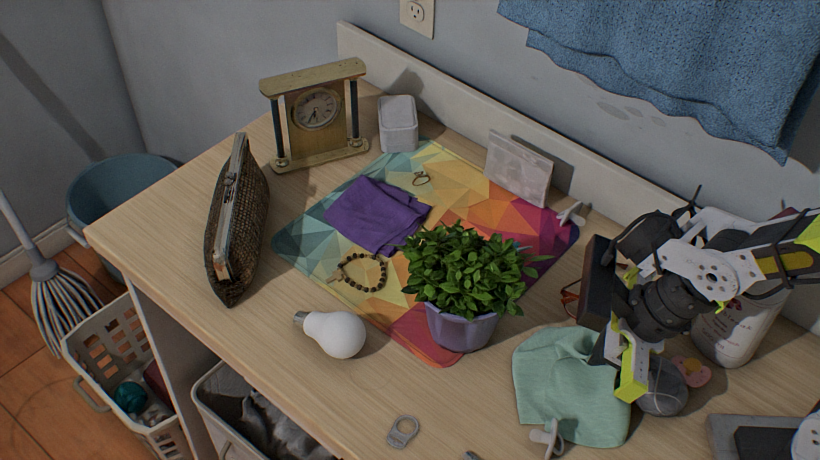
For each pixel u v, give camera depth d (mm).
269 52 1640
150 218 1186
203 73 1880
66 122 2125
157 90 2101
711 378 1027
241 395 1649
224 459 1491
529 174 1184
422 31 1295
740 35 831
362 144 1296
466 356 1040
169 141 2240
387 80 1373
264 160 1275
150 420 1900
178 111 2089
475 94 1255
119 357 1992
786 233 734
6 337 2118
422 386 1008
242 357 1030
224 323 1064
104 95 2176
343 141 1282
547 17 972
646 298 893
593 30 937
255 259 1088
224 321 1067
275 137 1220
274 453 1544
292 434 1541
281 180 1246
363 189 1196
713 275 808
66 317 2025
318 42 1508
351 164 1274
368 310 1081
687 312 865
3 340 2111
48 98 2046
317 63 1549
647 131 1115
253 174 1143
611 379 967
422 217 1182
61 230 2281
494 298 931
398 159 1280
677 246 809
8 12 1850
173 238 1161
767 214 1062
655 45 893
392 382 1011
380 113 1284
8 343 2106
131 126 2303
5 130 1998
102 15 2045
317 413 979
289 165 1260
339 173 1260
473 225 1189
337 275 1111
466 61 1274
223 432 1488
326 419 974
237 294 1069
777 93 824
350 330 995
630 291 909
